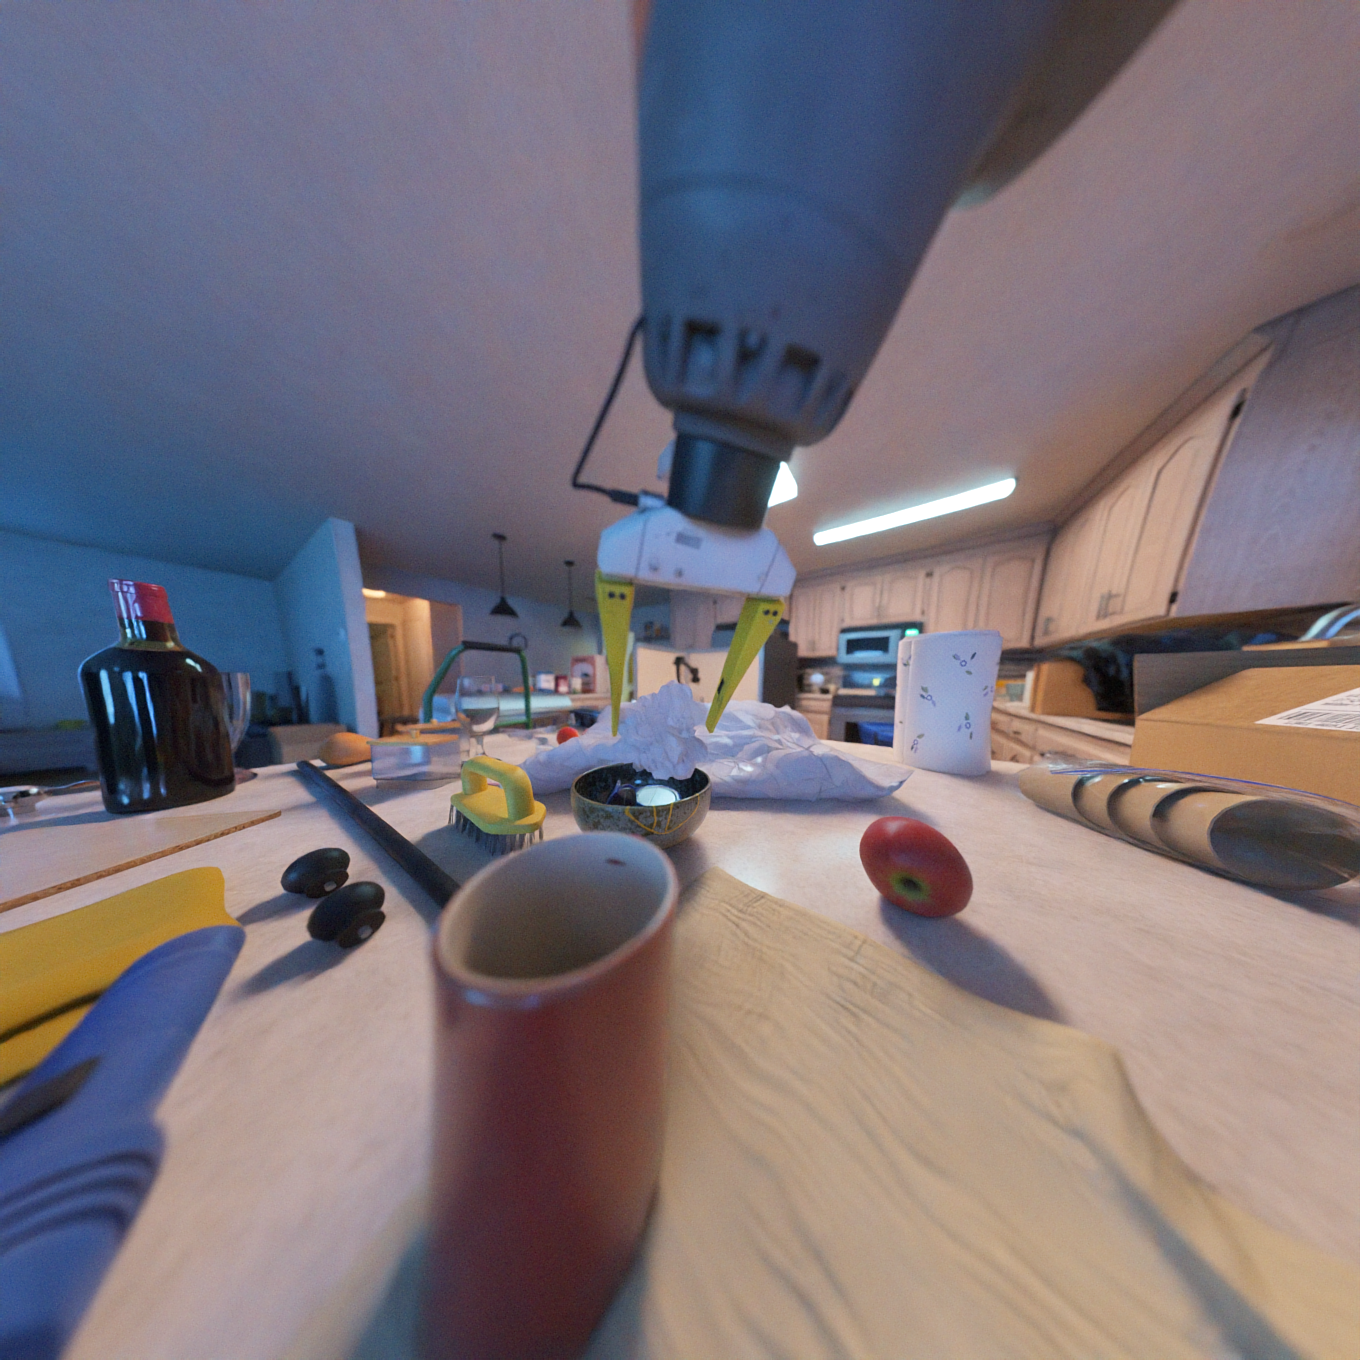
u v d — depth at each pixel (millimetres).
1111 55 113
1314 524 1454
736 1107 143
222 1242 128
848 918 246
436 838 363
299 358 1513
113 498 2933
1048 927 252
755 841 354
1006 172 129
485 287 1188
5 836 411
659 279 115
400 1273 116
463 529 2904
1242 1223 129
